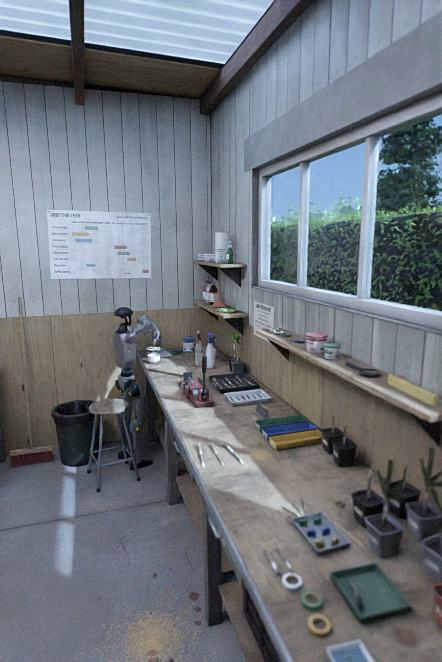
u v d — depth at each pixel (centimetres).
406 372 161.8
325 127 203.0
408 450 163.7
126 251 376.2
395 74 156.7
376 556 133.1
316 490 168.8
